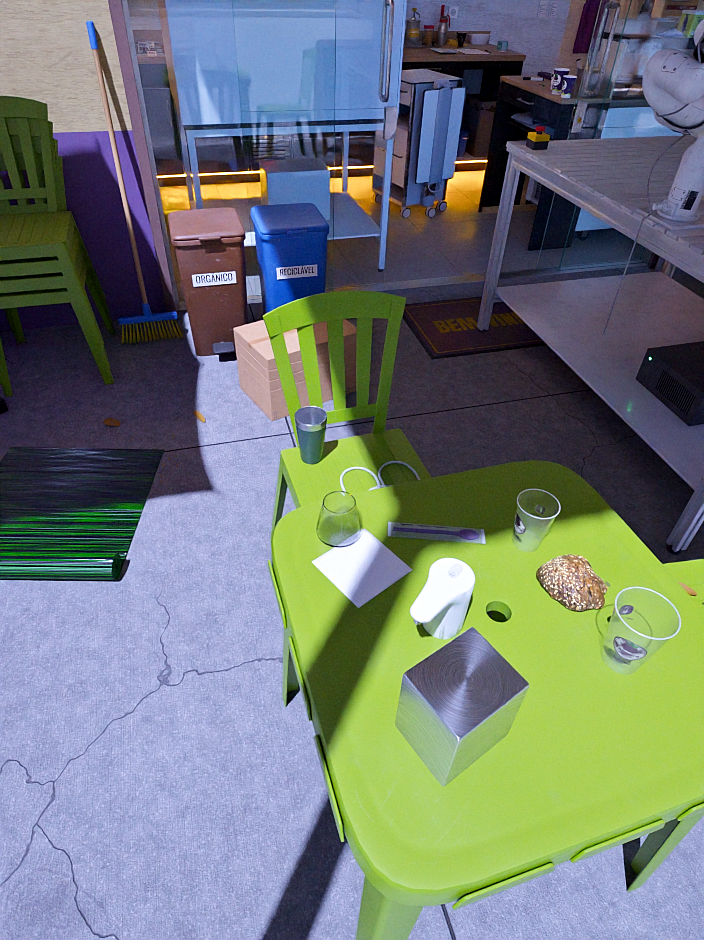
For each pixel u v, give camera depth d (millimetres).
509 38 5423
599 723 875
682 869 1354
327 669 929
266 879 1317
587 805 792
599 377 2465
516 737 856
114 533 2056
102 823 1391
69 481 2243
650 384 2384
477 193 5003
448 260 3928
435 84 3936
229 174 4969
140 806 1420
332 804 806
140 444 2424
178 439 2455
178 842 1366
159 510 2150
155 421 2541
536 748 845
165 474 2294
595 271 3860
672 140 2739
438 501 1214
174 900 1284
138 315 2966
